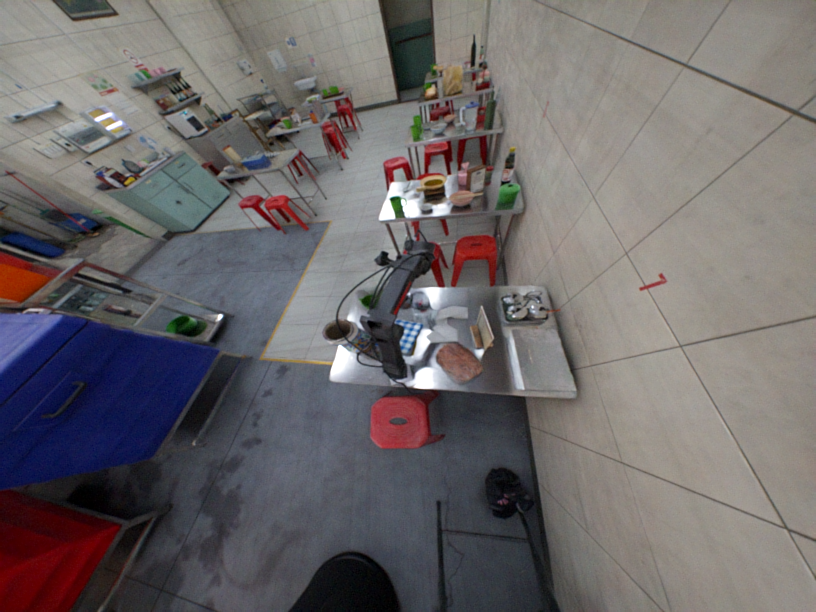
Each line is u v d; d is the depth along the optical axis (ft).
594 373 2.125
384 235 8.314
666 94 1.427
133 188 9.057
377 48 14.735
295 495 4.250
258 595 3.583
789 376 0.886
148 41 10.496
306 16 13.701
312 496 4.192
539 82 3.687
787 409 0.890
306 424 4.957
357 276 7.335
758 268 0.982
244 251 9.457
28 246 11.877
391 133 14.143
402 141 13.082
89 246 12.783
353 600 2.869
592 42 2.232
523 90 4.597
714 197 1.153
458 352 2.384
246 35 14.675
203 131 11.871
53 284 4.028
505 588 3.171
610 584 1.871
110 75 9.331
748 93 1.028
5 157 7.370
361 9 13.271
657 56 1.497
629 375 1.698
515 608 3.059
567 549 2.580
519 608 3.053
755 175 0.995
